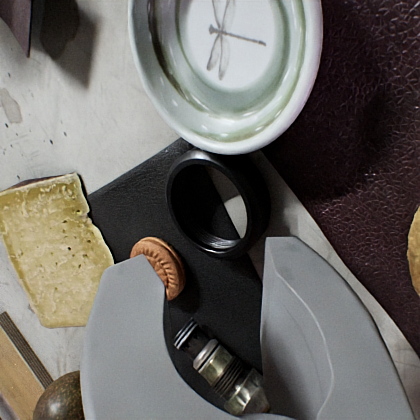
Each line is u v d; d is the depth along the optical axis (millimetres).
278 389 165
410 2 149
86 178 307
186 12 191
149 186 270
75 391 376
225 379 273
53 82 280
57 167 322
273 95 180
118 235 313
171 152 246
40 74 284
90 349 115
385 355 108
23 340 531
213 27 186
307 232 217
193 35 194
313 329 121
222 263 263
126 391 103
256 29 175
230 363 277
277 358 158
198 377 337
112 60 242
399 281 198
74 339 446
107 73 248
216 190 240
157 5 193
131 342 116
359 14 159
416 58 155
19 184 343
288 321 139
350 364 107
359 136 180
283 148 203
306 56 155
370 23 159
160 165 255
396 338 215
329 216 204
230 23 181
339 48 169
